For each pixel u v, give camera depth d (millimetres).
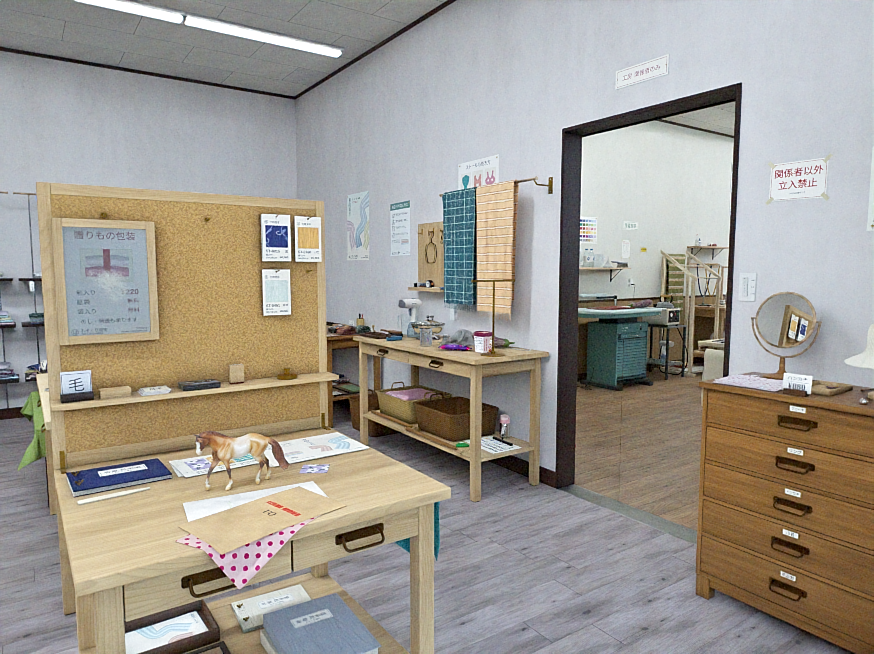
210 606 1854
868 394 1992
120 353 1682
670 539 2848
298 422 1998
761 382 2214
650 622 2178
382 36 4743
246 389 1800
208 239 1791
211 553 1148
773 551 2100
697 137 7821
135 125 5561
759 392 2096
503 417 3692
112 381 1676
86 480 1487
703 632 2117
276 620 1654
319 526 1283
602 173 6848
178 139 5778
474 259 3876
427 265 4476
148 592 1126
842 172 2224
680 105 2782
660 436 4609
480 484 3309
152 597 1131
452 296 4011
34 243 5194
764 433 2103
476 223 3835
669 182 7562
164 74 5654
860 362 1942
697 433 4692
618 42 3000
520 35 3564
